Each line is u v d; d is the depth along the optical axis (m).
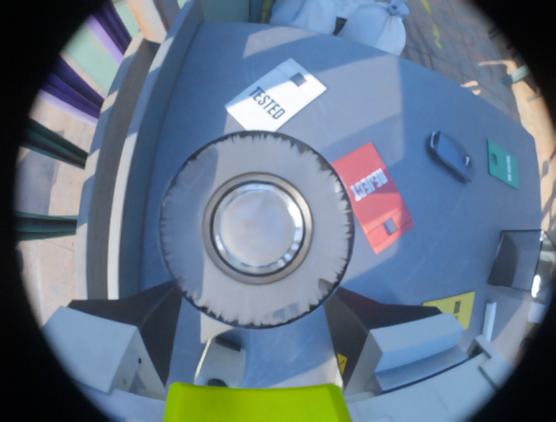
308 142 0.213
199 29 0.209
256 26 0.216
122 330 0.056
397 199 0.217
